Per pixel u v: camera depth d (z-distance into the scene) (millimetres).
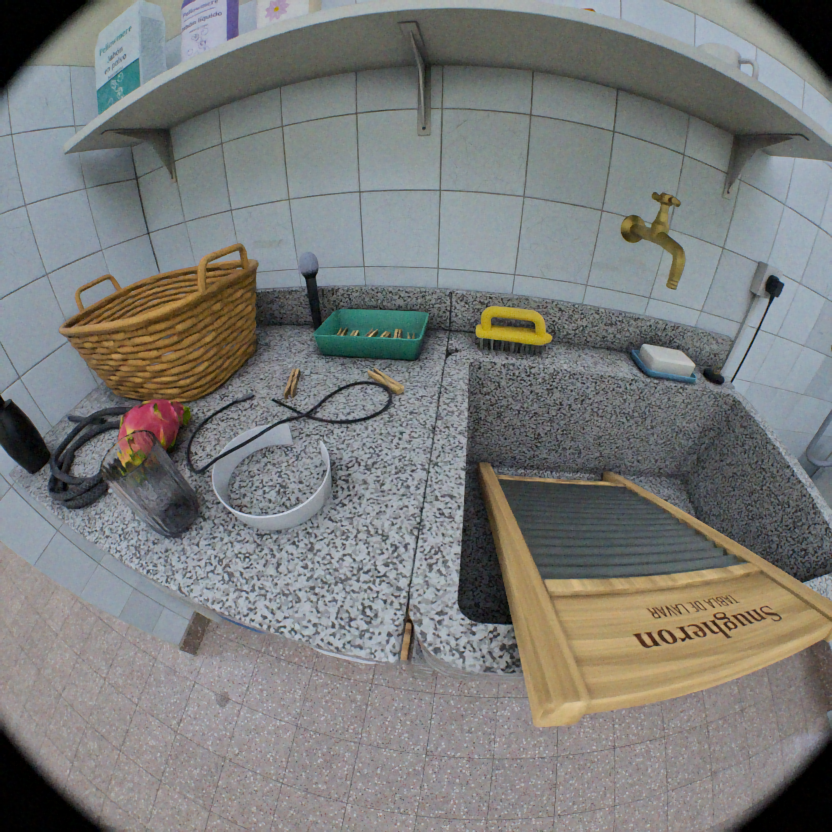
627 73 232
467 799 460
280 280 616
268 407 420
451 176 451
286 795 435
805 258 340
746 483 406
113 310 463
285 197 498
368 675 770
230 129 403
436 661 226
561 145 383
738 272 426
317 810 413
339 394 444
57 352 377
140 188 469
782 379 534
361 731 627
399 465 342
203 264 331
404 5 169
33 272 286
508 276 554
